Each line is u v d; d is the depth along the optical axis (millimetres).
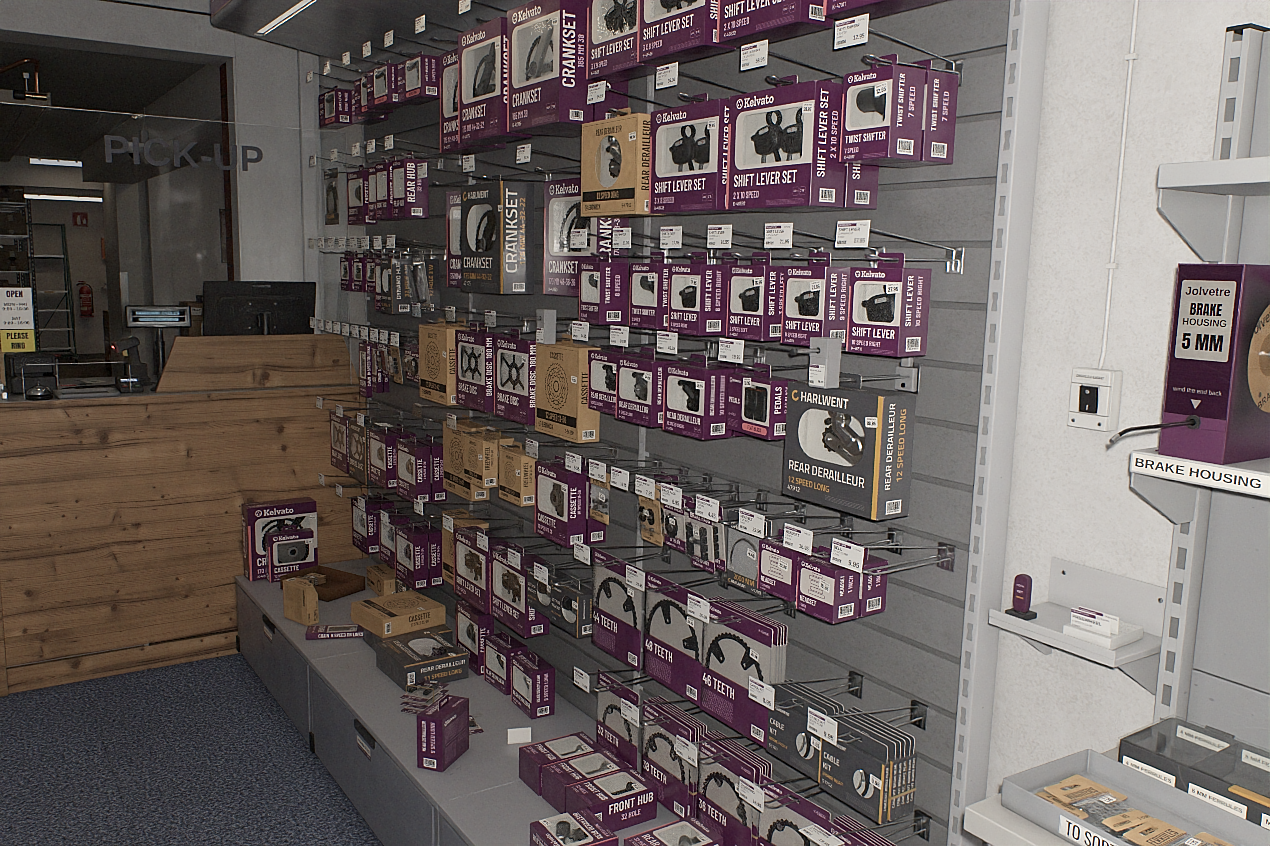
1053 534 1682
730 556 2057
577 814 2213
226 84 4623
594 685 2827
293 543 4009
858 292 1657
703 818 2199
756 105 1817
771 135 1802
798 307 1810
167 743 3336
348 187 3748
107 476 3745
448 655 3076
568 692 2954
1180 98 1464
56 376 3960
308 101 4647
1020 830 1225
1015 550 1745
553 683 2847
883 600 1812
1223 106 1356
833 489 1740
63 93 6227
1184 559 1472
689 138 2013
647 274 2165
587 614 2542
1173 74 1470
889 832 1937
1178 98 1467
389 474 3586
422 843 2482
